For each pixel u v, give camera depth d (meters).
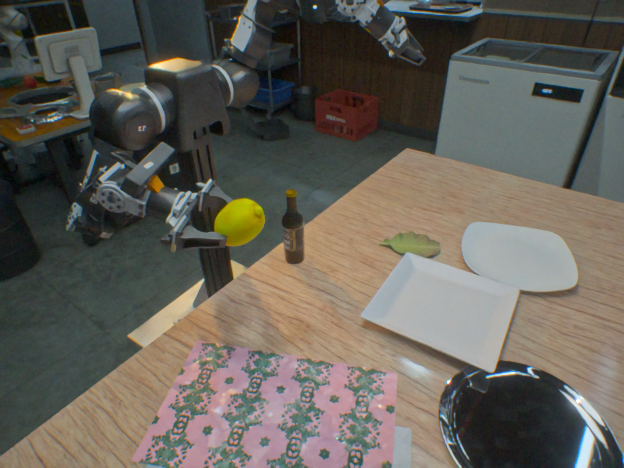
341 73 3.847
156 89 0.852
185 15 5.724
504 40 2.811
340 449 0.686
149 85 0.859
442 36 3.156
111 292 2.138
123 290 2.149
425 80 3.393
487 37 2.972
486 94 2.487
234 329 0.903
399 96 3.598
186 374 0.811
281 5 0.934
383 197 1.341
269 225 2.603
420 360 0.828
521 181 1.407
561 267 1.034
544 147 2.425
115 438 0.712
